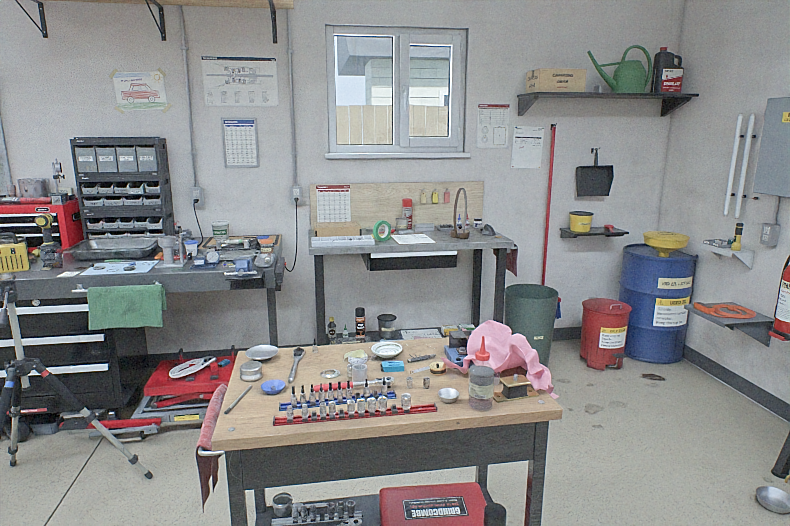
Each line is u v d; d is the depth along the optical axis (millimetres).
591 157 3633
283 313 3538
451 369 1532
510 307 3350
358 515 1721
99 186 3006
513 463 2486
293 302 3531
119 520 2125
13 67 2947
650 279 3438
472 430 1320
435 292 3681
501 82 3410
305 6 3116
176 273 2506
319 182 3372
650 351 3533
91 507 2198
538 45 3393
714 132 3272
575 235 3511
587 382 3278
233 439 1191
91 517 2142
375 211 3453
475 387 1293
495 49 3354
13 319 2027
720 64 3203
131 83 3061
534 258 3743
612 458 2523
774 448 2601
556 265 3784
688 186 3514
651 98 3547
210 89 3136
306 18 3132
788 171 2663
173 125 3152
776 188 2735
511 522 2114
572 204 3692
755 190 2864
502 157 3529
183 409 2965
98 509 2187
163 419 2673
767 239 2864
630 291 3559
